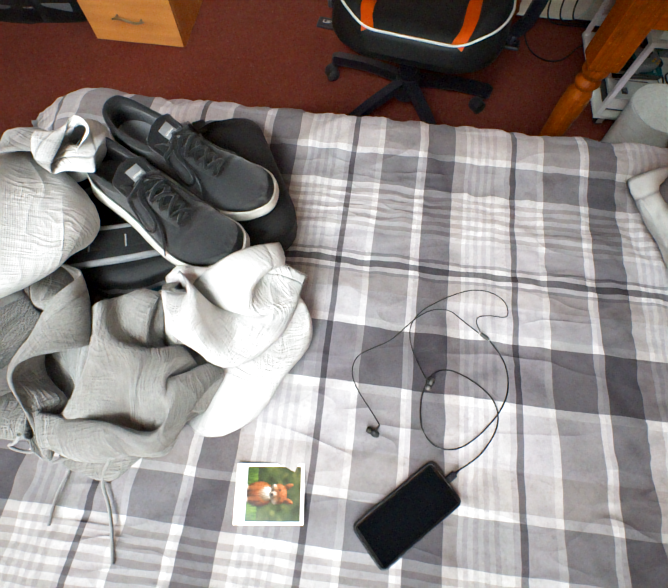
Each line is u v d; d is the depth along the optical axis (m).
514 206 0.831
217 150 0.675
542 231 0.815
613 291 0.767
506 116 1.622
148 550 0.609
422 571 0.607
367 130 0.877
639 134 1.317
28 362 0.607
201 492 0.641
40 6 1.708
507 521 0.628
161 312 0.611
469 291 0.766
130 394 0.569
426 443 0.668
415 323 0.744
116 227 0.674
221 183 0.671
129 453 0.555
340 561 0.607
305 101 1.639
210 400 0.626
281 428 0.673
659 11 0.853
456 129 0.886
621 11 0.883
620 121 1.369
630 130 1.335
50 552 0.604
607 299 0.766
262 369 0.641
